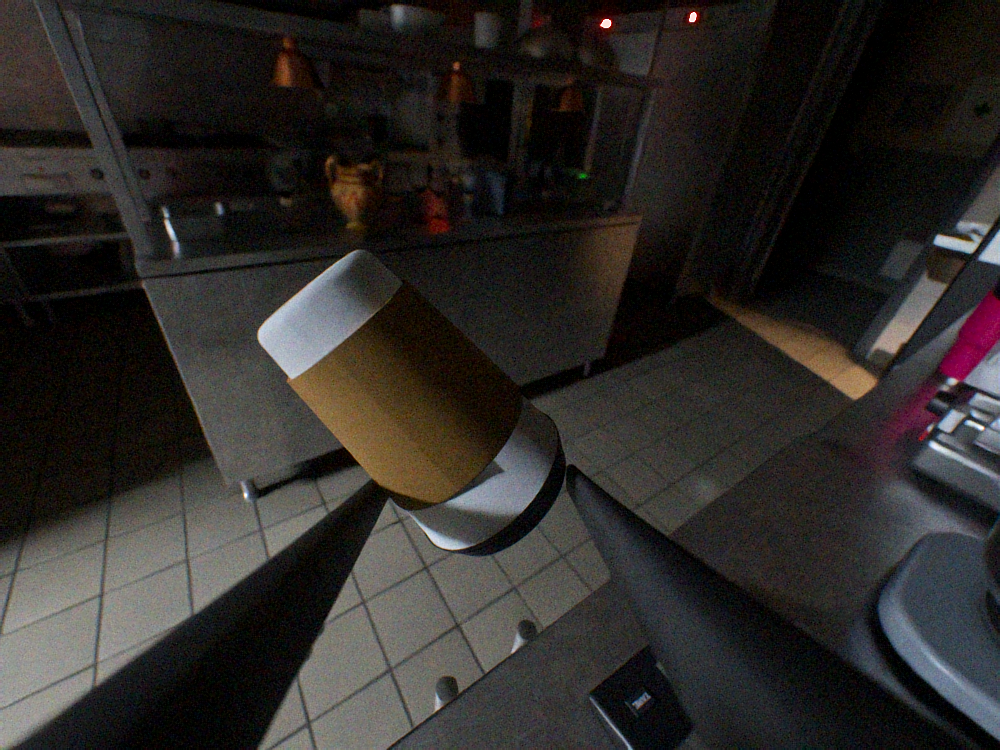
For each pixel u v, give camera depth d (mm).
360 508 119
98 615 1137
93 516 1379
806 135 2803
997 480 548
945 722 332
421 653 1128
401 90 3145
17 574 1208
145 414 1796
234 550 1324
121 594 1187
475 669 1108
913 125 3573
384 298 120
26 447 1592
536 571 1353
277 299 1148
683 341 2815
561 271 1742
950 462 581
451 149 3123
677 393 2285
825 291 3939
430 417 121
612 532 105
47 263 2581
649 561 86
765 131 2679
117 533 1337
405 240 1275
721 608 68
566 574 1353
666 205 2942
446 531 138
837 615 398
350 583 1269
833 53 2571
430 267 1373
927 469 603
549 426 154
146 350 2190
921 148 3619
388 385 117
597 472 1743
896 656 370
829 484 544
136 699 50
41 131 2309
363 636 1151
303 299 110
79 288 2343
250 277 1082
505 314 1681
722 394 2316
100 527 1349
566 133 4467
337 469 1635
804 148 2875
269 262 1115
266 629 67
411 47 1080
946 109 3448
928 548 424
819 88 2668
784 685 52
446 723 305
